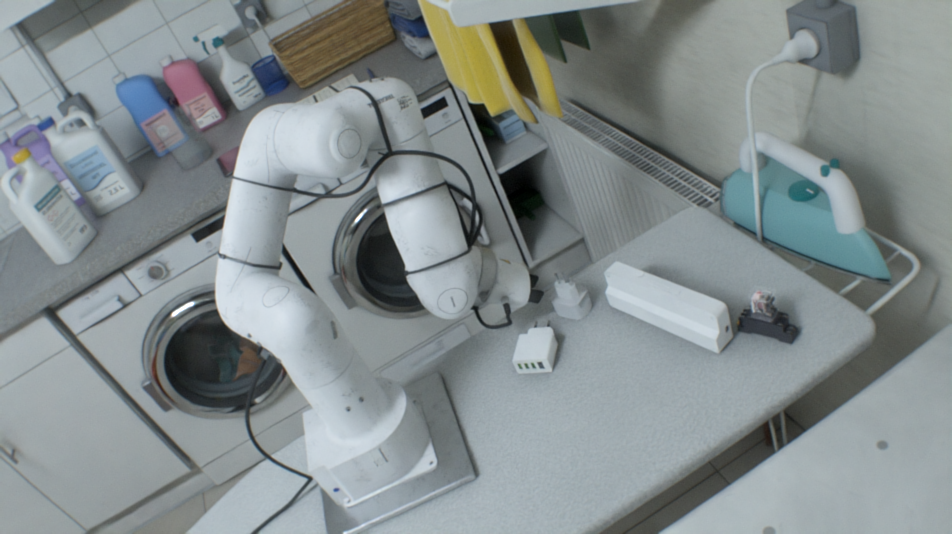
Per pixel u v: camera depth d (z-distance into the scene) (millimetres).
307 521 903
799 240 956
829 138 1034
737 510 745
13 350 1782
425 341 2315
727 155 1337
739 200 1031
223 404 2112
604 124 1702
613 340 959
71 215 1782
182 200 1804
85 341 1886
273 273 862
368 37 2112
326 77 2127
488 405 950
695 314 872
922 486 684
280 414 2247
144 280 1875
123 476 2087
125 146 2233
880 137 931
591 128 1709
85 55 2062
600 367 931
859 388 1320
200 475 2273
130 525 2255
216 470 2251
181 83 2083
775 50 1041
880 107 901
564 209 2389
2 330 1708
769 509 732
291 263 2098
